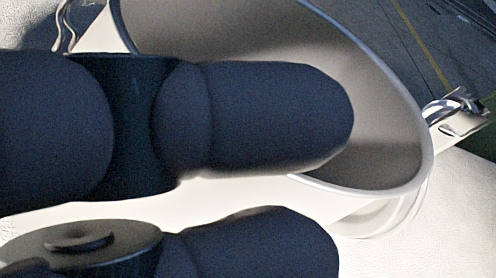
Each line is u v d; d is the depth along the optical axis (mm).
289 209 52
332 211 123
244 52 191
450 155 396
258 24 181
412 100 166
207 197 113
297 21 179
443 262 285
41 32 230
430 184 342
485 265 311
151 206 119
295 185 108
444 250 295
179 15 171
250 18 179
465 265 297
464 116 255
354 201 120
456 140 269
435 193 337
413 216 182
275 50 188
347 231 212
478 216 352
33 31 227
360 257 247
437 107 265
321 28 179
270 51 189
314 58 185
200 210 116
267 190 109
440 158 381
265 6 175
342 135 51
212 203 114
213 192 111
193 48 189
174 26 176
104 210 125
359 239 213
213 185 110
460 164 396
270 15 178
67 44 235
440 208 327
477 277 295
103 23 116
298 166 51
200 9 172
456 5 6363
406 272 259
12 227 158
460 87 274
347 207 123
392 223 188
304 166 51
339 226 218
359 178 165
